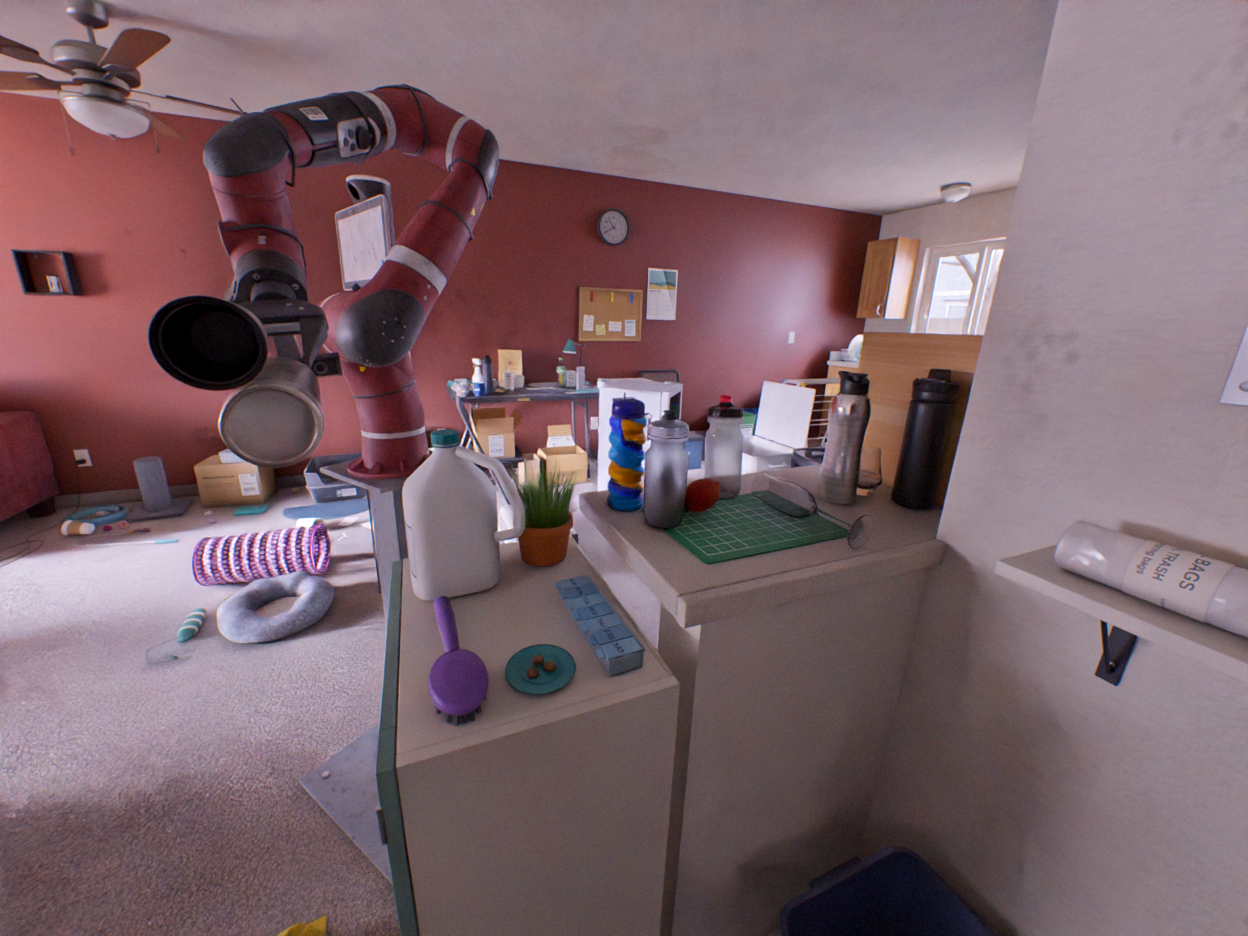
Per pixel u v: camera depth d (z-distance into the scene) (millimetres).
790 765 795
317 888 1050
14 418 2723
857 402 867
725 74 2249
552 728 528
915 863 794
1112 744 587
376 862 1094
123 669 1685
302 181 3106
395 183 3301
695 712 670
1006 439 671
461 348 3756
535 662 601
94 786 1261
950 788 787
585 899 628
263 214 628
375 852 1115
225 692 1595
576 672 600
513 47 2063
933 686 802
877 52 2032
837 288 5001
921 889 786
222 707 1534
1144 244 527
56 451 2997
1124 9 523
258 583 2028
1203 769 515
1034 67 2105
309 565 2230
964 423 723
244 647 1816
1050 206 602
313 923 986
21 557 2431
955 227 4316
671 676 597
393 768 468
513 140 3137
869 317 4874
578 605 697
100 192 2763
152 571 2336
